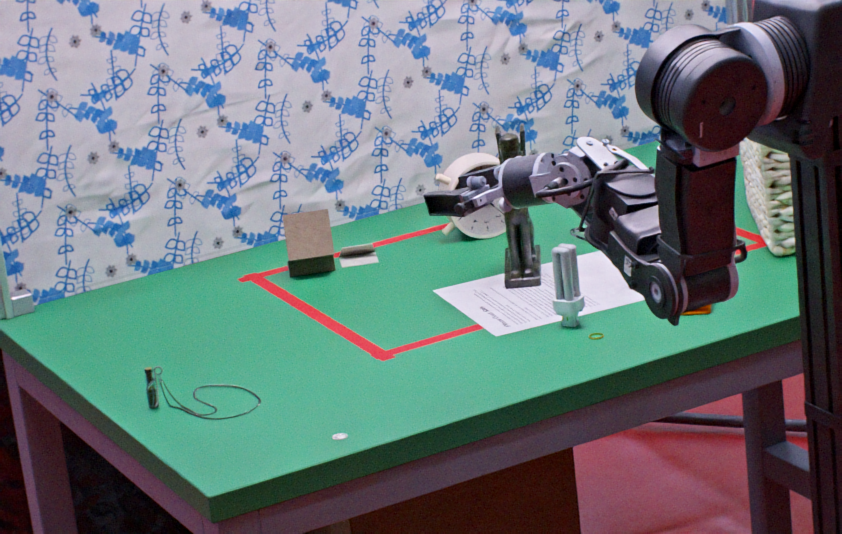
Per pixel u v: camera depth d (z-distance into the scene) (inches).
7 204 128.66
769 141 96.59
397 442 107.66
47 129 128.73
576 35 142.74
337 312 124.22
